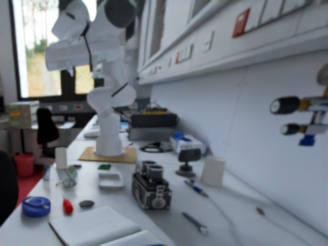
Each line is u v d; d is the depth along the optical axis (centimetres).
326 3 34.7
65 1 334.3
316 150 55.2
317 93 56.2
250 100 80.3
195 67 84.4
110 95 111.1
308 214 56.5
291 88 63.6
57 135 290.5
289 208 61.7
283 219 59.0
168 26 125.1
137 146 140.3
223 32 64.6
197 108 128.4
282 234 53.5
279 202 65.0
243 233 54.2
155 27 180.7
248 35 52.6
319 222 53.8
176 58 108.7
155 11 177.5
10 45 386.0
